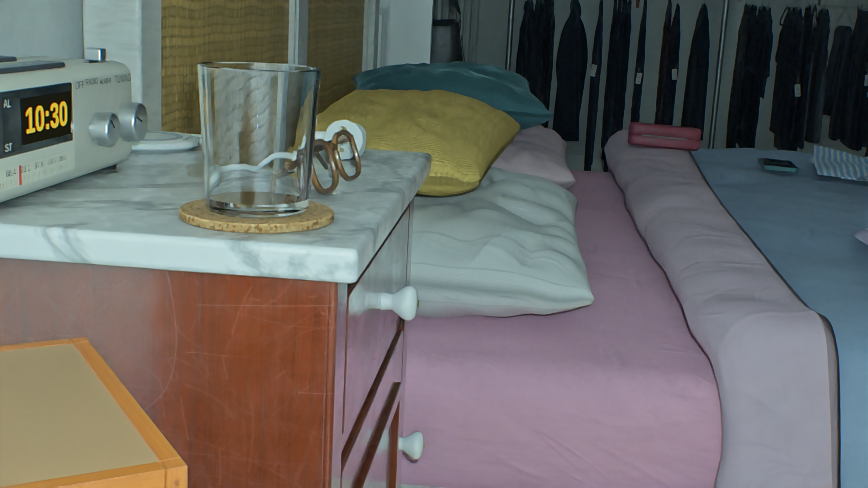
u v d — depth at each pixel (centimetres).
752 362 111.1
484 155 143.6
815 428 109.5
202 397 68.9
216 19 146.6
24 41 106.2
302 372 67.9
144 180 84.1
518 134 230.8
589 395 120.5
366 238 68.6
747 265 138.1
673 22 551.1
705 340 117.6
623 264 171.8
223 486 70.0
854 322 121.7
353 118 143.5
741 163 253.0
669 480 121.2
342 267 65.0
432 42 301.8
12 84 70.2
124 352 68.8
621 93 526.0
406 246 103.5
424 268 129.2
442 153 136.8
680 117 583.6
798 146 529.4
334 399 68.5
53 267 68.1
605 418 120.0
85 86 80.2
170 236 66.0
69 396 42.5
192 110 139.0
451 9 583.3
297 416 68.6
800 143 524.5
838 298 131.8
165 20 126.8
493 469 123.3
